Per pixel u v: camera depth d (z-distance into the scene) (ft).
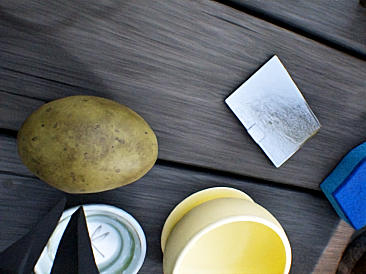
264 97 0.926
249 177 1.100
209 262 1.060
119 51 0.797
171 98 0.869
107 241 0.925
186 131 0.911
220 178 1.000
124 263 0.948
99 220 0.896
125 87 0.828
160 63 0.832
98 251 0.928
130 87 0.831
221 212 0.831
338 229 1.200
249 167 1.006
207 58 0.861
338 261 1.257
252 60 0.896
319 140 1.045
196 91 0.882
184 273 1.012
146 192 0.939
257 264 1.045
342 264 1.234
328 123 1.033
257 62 0.902
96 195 0.901
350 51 1.035
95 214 0.881
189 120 0.903
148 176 0.925
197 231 0.810
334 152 1.077
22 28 0.727
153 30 0.802
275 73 0.911
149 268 1.028
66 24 0.748
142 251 0.909
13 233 0.873
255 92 0.913
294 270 1.207
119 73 0.813
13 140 0.802
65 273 0.470
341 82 0.997
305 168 1.066
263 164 1.017
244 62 0.892
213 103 0.906
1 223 0.856
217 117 0.923
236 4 0.883
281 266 0.960
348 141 1.078
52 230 0.472
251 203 0.893
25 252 0.409
